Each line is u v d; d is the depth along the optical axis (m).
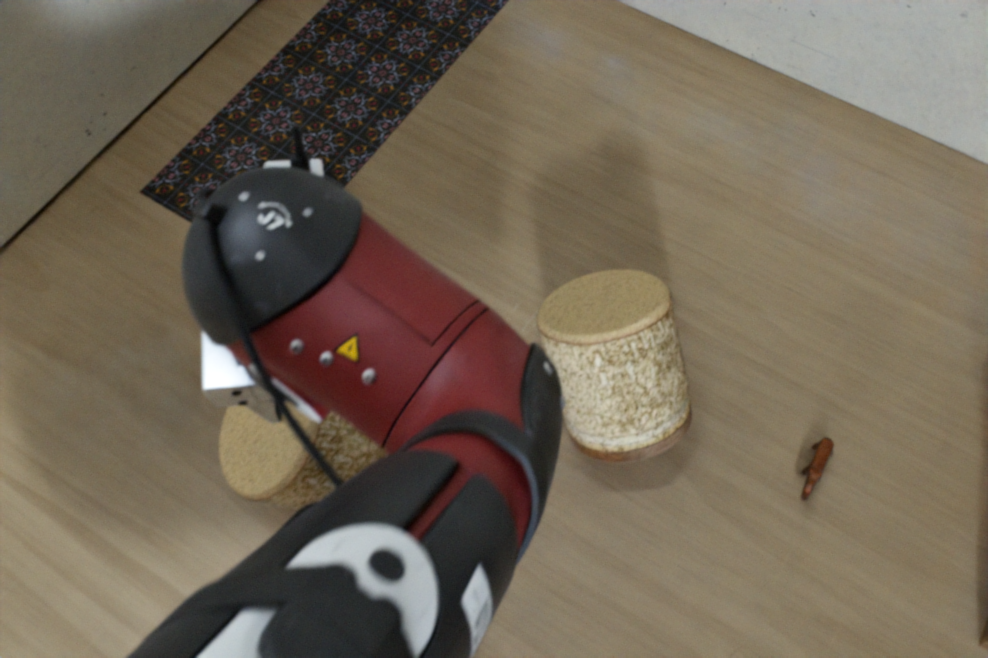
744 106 1.179
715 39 1.219
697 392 1.005
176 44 1.180
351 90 1.204
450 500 0.354
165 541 0.943
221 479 0.972
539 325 0.884
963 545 0.925
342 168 1.148
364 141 1.166
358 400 0.436
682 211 1.110
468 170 1.144
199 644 0.269
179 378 1.025
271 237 0.426
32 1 0.974
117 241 1.107
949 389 1.000
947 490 0.950
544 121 1.175
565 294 0.912
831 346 1.026
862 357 1.019
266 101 1.199
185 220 1.119
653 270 1.074
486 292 1.066
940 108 1.106
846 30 1.096
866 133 1.156
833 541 0.929
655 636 0.892
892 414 0.989
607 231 1.099
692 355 1.024
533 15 1.257
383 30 1.250
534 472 0.385
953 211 1.102
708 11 1.190
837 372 1.012
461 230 1.104
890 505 0.944
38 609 0.915
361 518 0.326
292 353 0.438
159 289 1.077
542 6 1.264
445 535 0.332
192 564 0.932
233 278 0.427
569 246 1.091
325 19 1.261
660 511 0.947
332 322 0.429
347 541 0.312
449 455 0.367
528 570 0.923
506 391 0.415
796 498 0.950
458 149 1.158
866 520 0.938
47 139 1.079
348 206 0.449
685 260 1.079
